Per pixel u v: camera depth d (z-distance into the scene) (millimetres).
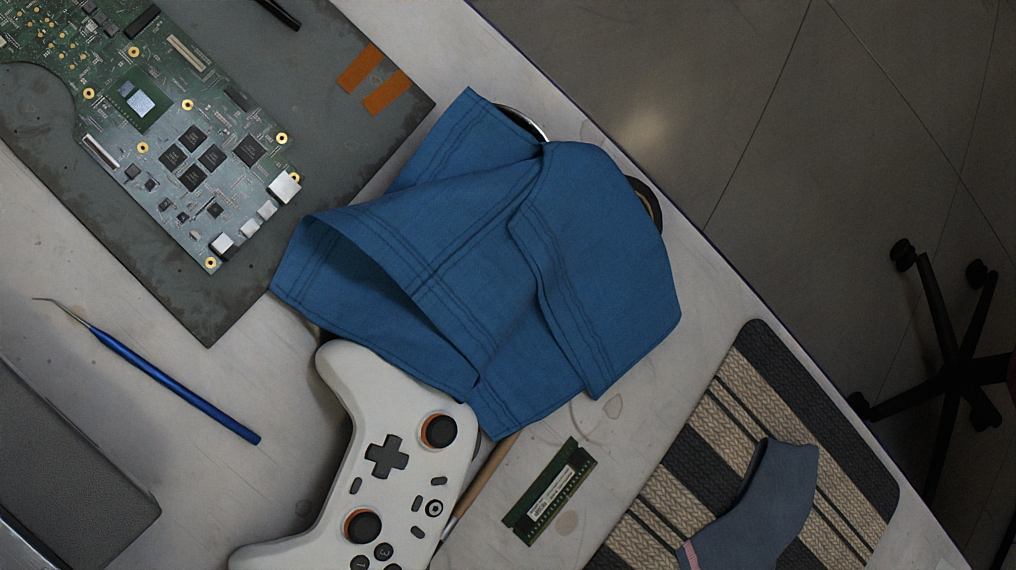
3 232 524
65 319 507
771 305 1211
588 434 477
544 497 462
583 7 1395
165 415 489
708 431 468
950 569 398
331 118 545
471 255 470
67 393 493
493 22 1385
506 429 473
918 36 1382
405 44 565
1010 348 1126
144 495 422
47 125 543
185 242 518
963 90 1338
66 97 549
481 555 453
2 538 405
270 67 556
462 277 469
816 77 1352
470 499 459
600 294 489
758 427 465
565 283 486
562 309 488
